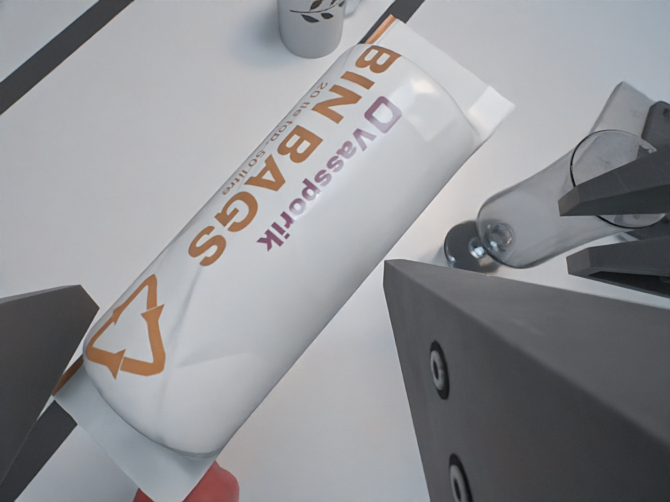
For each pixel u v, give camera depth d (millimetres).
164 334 84
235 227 87
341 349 364
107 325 91
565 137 443
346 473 338
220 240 87
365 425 349
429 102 91
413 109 90
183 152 404
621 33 490
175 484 109
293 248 86
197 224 94
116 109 411
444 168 101
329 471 337
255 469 333
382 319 374
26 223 373
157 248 376
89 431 112
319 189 87
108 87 417
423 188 99
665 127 431
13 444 76
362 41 457
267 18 455
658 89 471
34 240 369
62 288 93
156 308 86
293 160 89
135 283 97
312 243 87
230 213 90
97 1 444
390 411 353
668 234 397
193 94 422
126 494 321
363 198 90
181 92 422
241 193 91
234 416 95
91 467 325
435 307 51
